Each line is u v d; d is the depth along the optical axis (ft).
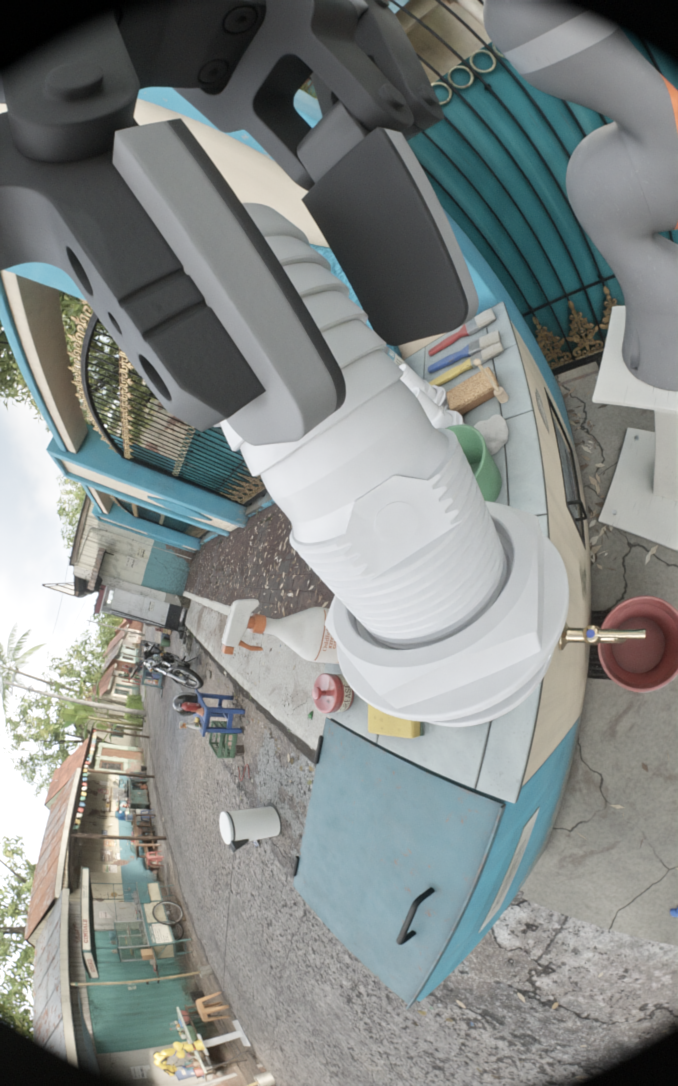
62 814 14.826
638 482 2.461
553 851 1.762
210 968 4.509
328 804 1.596
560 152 0.808
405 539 0.176
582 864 1.446
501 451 1.452
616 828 1.428
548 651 0.177
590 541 2.869
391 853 1.112
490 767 0.965
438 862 0.918
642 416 2.501
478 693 0.186
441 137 1.067
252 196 1.234
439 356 2.141
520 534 0.225
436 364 2.072
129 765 28.649
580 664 1.991
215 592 10.691
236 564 9.371
